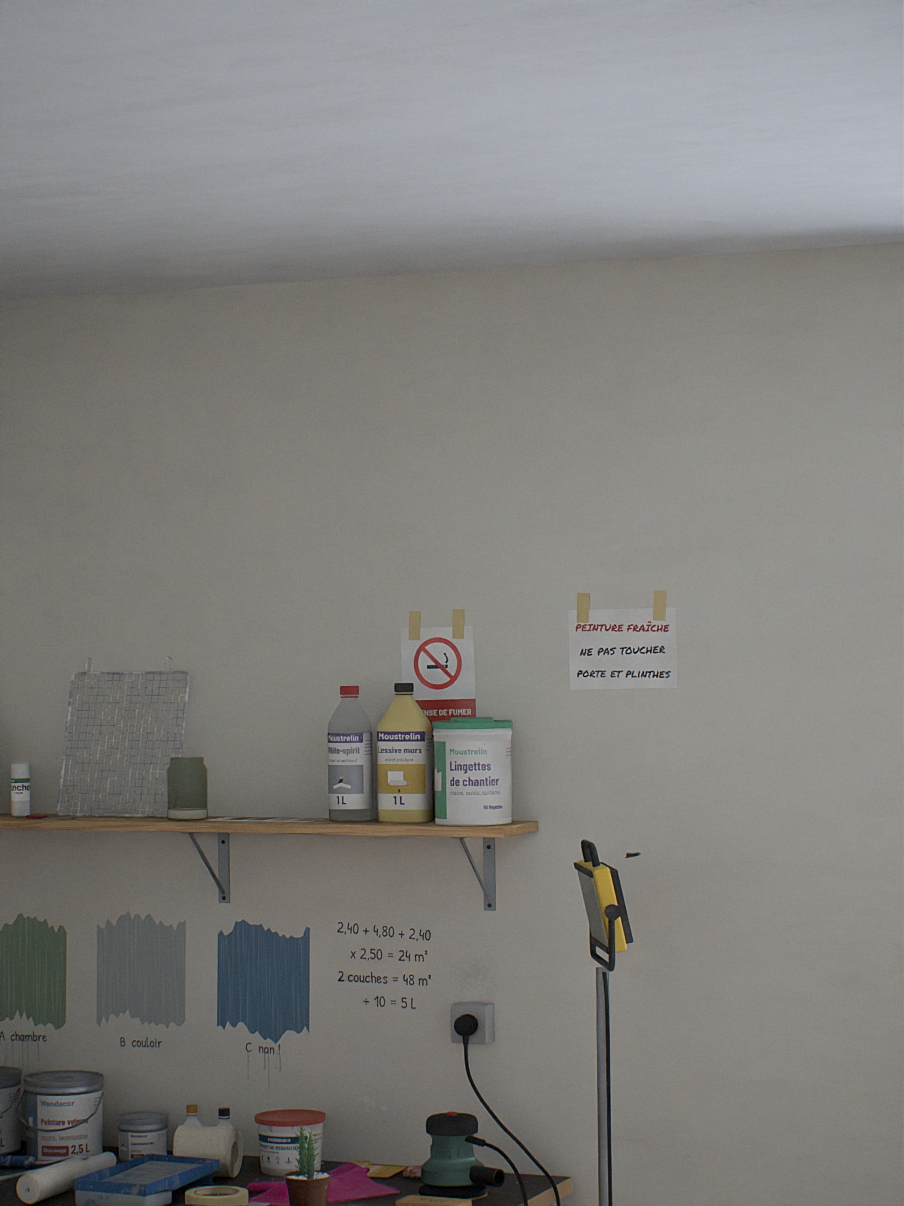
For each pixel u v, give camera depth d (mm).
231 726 5526
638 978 5203
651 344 5199
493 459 5317
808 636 5082
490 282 5321
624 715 5216
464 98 3619
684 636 5172
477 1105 5324
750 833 5122
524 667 5292
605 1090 4968
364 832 5219
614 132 3879
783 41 3292
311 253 5074
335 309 5444
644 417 5203
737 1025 5130
